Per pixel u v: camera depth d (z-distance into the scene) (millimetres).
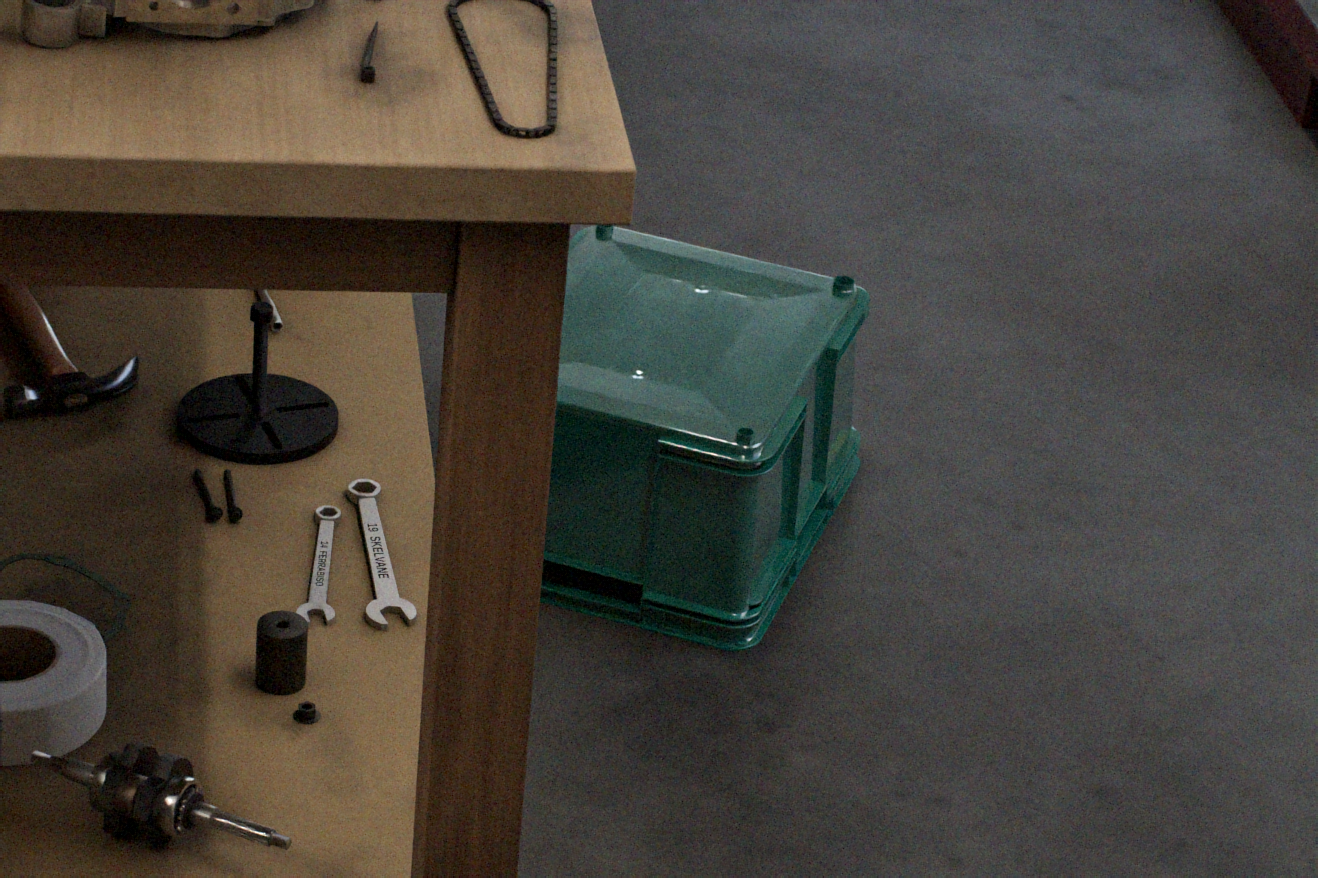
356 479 3012
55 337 3142
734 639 3226
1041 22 4668
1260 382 3797
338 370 3183
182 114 2058
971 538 3444
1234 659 3289
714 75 4408
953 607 3326
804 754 3083
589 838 2943
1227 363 3830
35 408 3058
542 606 3261
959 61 4522
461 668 2252
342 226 2085
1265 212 4192
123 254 2076
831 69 4460
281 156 2019
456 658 2247
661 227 4004
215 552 2886
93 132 2025
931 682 3206
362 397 3142
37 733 2586
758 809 3003
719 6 4614
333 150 2033
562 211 2056
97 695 2627
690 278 3431
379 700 2715
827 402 3373
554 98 2115
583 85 2149
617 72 4389
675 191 4093
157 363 3164
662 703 3135
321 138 2046
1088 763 3112
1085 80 4504
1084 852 2991
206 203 2023
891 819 3008
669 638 3232
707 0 4629
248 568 2869
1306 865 3003
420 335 3717
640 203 4056
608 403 3187
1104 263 4026
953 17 4655
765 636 3250
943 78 4467
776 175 4159
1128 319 3904
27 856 2499
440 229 2095
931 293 3917
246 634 2781
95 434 3040
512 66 2165
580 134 2084
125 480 2976
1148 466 3607
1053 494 3537
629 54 4443
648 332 3322
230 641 2770
